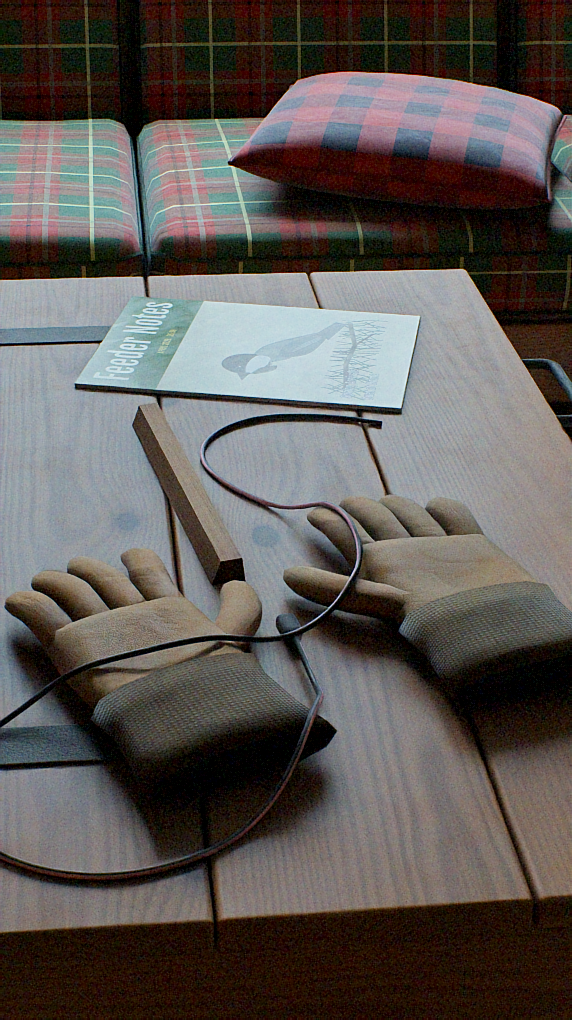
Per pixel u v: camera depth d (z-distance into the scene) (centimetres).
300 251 188.7
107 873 82.5
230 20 237.4
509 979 86.1
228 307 152.7
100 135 222.5
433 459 125.9
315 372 139.5
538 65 244.3
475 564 106.2
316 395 135.2
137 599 101.9
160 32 236.9
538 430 130.9
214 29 237.3
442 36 241.6
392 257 189.8
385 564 106.0
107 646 97.0
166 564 111.0
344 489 121.2
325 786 89.8
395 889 82.4
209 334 146.7
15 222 188.1
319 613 105.7
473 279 192.3
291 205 195.8
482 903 81.7
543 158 195.5
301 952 83.5
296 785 89.8
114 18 237.5
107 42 237.1
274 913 80.7
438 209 195.5
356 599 103.4
